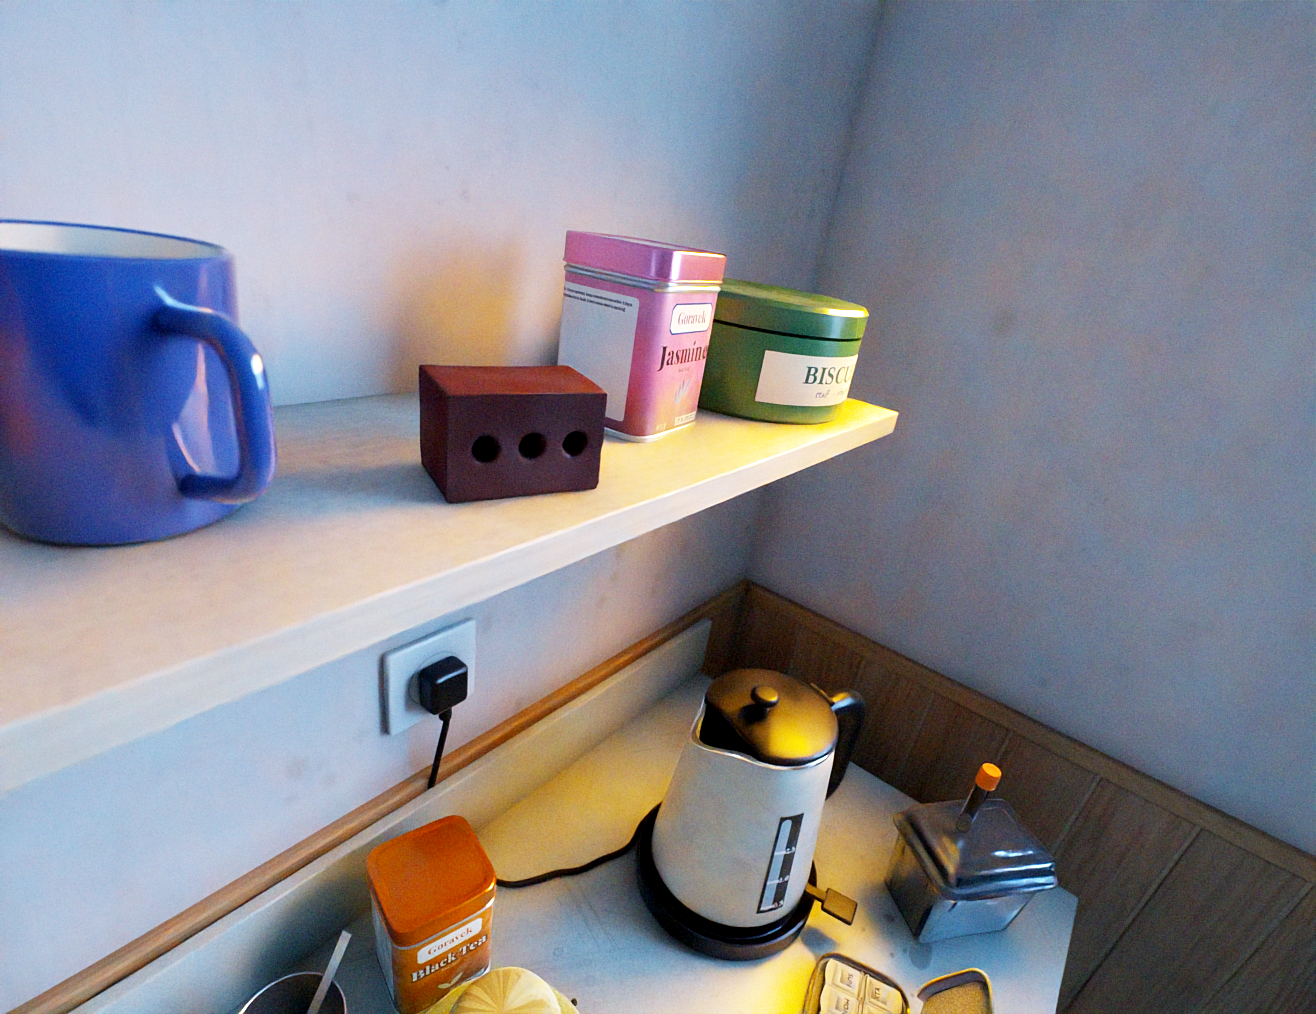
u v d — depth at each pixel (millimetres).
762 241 695
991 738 831
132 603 195
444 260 418
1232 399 611
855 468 861
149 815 405
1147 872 756
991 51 656
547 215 467
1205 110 572
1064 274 666
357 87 341
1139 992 797
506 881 599
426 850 505
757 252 696
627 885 626
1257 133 556
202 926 454
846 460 866
